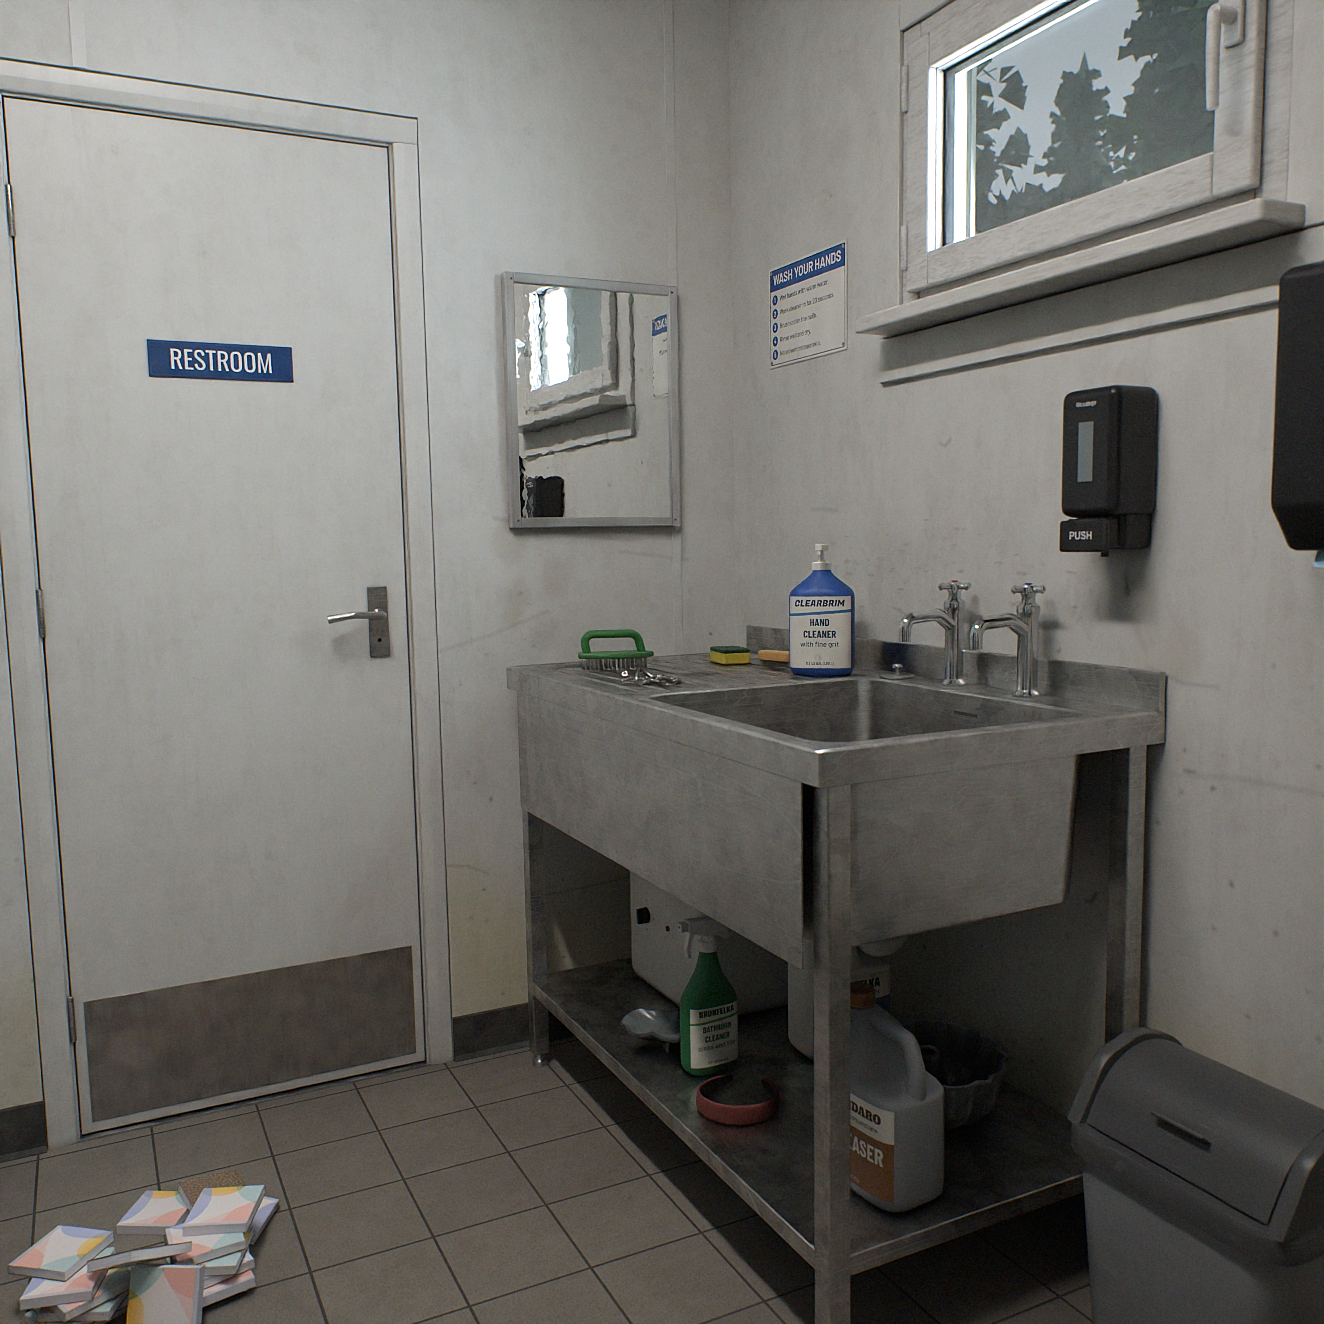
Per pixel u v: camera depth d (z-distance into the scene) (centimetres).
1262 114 153.6
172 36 220.6
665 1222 200.3
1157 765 176.1
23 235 214.0
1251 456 158.8
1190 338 166.2
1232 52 154.5
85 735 226.1
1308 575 152.5
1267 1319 130.3
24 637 218.5
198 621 233.4
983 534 206.7
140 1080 236.1
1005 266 197.0
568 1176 215.3
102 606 225.4
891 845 158.1
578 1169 217.6
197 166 225.9
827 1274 156.4
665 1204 205.7
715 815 173.0
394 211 243.1
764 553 272.9
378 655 249.6
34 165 213.8
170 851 234.9
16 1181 217.0
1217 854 167.7
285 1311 178.7
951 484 213.3
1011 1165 179.3
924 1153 166.9
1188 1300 138.8
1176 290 166.3
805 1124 192.9
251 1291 183.7
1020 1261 187.8
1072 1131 152.7
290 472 238.7
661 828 189.8
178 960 237.4
